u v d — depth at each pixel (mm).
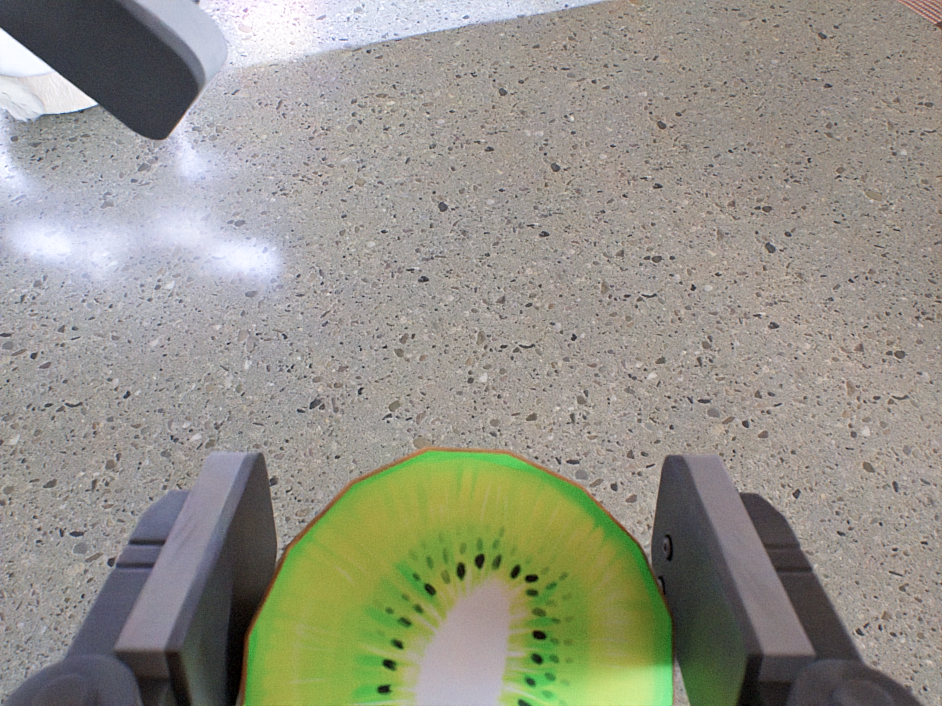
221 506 100
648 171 415
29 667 277
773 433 332
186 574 89
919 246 390
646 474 321
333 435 328
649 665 105
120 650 80
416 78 453
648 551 303
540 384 343
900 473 323
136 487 314
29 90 408
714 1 498
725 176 414
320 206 398
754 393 342
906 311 368
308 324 358
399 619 99
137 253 379
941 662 283
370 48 467
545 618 103
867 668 77
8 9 96
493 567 103
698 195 406
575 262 380
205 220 391
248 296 366
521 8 491
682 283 375
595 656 103
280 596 97
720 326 361
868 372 349
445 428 331
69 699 72
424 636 100
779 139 430
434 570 101
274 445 325
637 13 490
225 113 434
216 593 92
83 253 379
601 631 104
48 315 359
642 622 105
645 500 315
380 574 100
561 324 360
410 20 482
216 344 352
